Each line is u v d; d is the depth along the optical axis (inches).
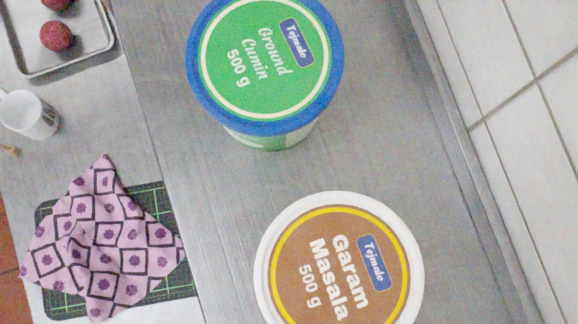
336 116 21.90
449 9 18.48
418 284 15.82
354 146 21.70
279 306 15.83
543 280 18.07
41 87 47.65
